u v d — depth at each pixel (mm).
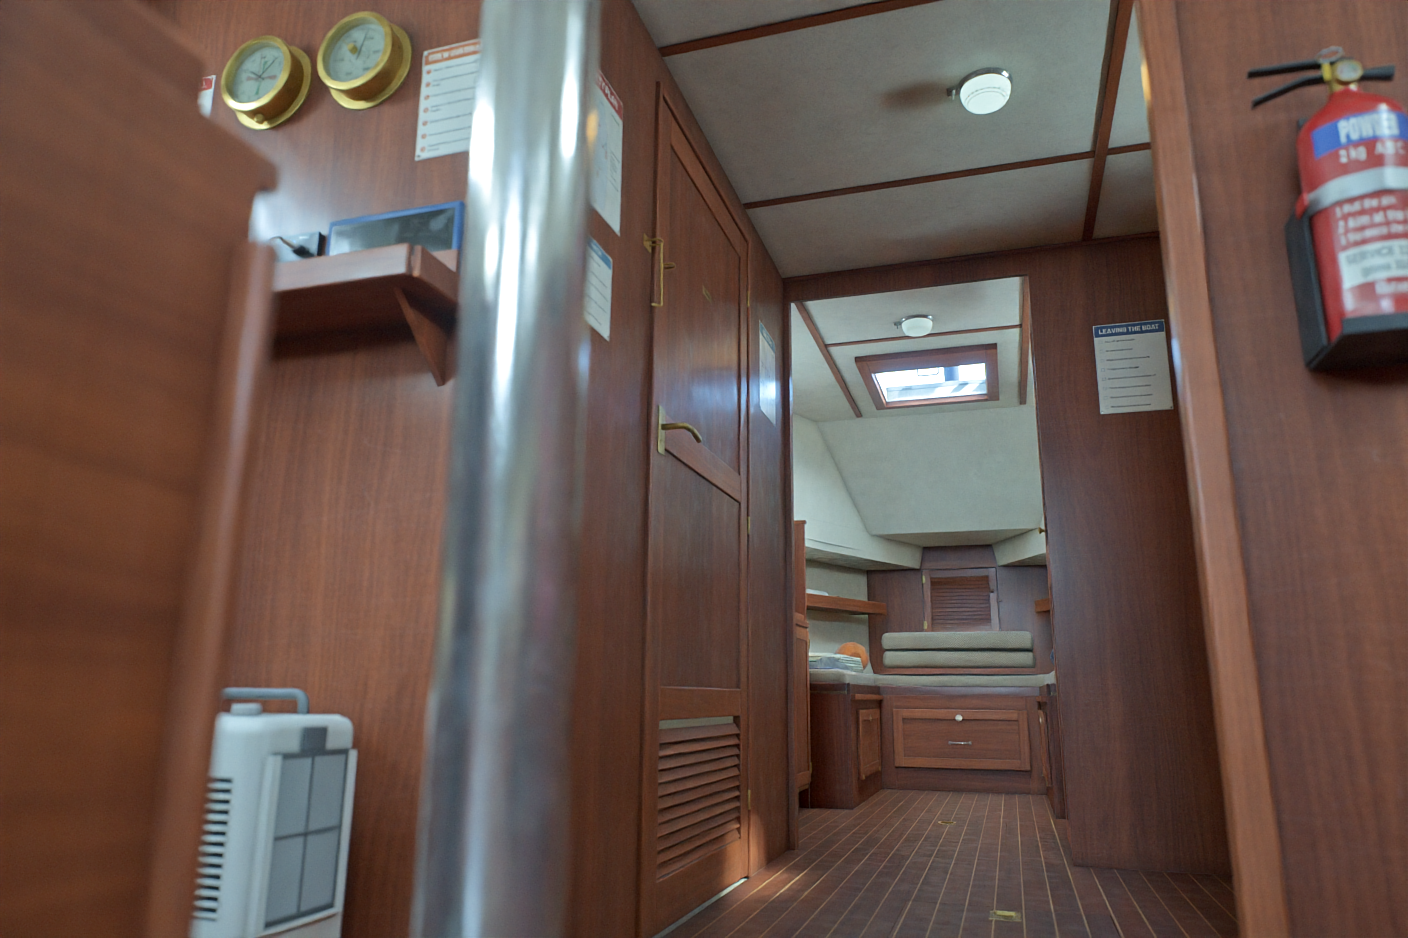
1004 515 5349
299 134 1682
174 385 396
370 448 1481
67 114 357
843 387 4597
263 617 1470
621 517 1822
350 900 1317
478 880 462
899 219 2992
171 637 387
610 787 1694
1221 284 1151
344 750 1268
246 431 409
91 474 357
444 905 463
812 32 2154
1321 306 1041
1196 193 1174
